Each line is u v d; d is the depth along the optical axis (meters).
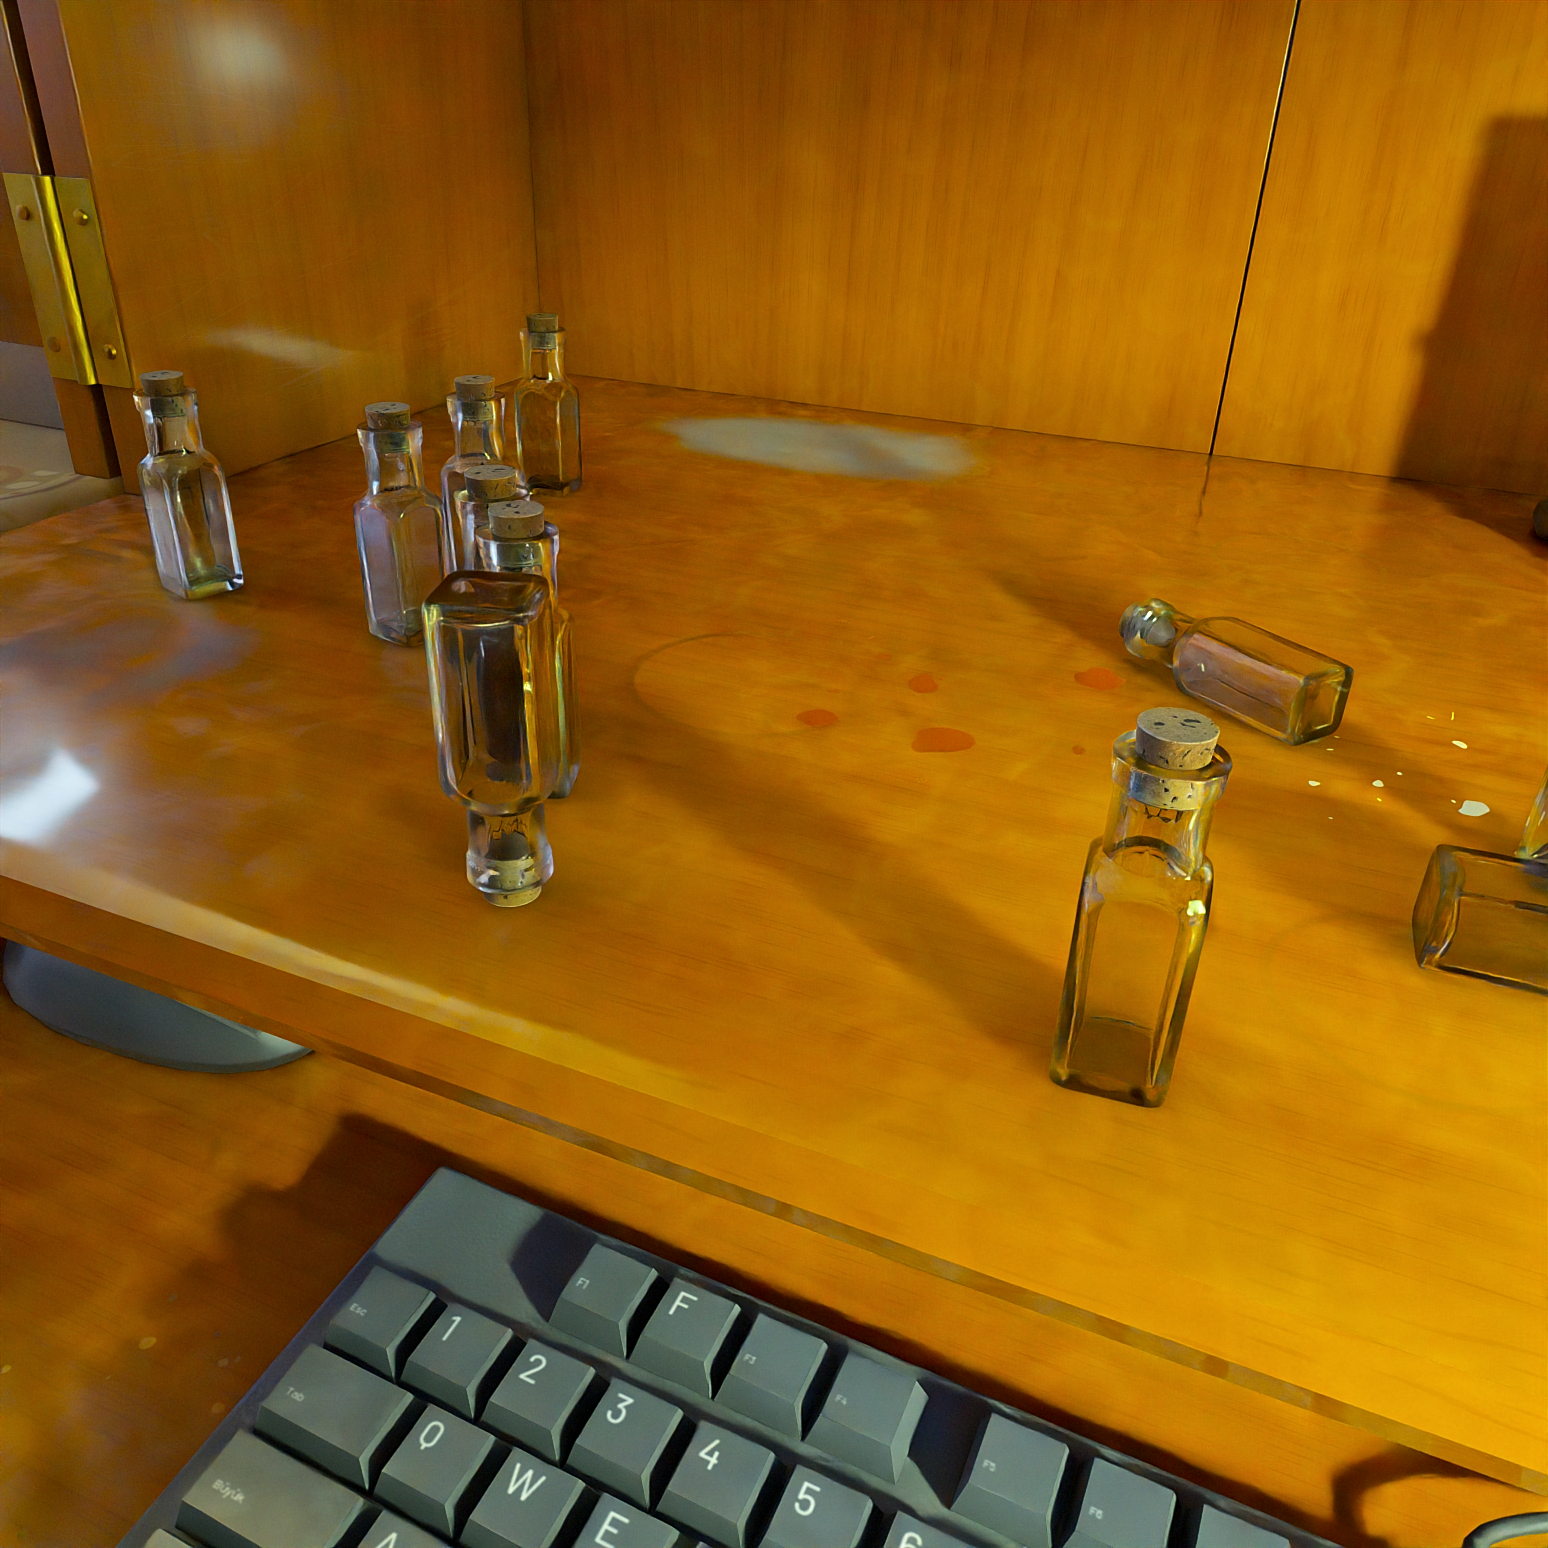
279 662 0.353
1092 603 0.408
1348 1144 0.203
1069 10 0.519
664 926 0.250
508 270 0.642
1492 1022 0.231
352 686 0.341
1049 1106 0.209
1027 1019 0.228
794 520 0.474
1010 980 0.238
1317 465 0.555
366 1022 0.235
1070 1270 0.191
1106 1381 0.270
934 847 0.278
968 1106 0.209
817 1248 0.299
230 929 0.249
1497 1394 0.171
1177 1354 0.190
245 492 0.488
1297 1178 0.197
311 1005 0.239
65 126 0.419
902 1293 0.289
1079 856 0.276
